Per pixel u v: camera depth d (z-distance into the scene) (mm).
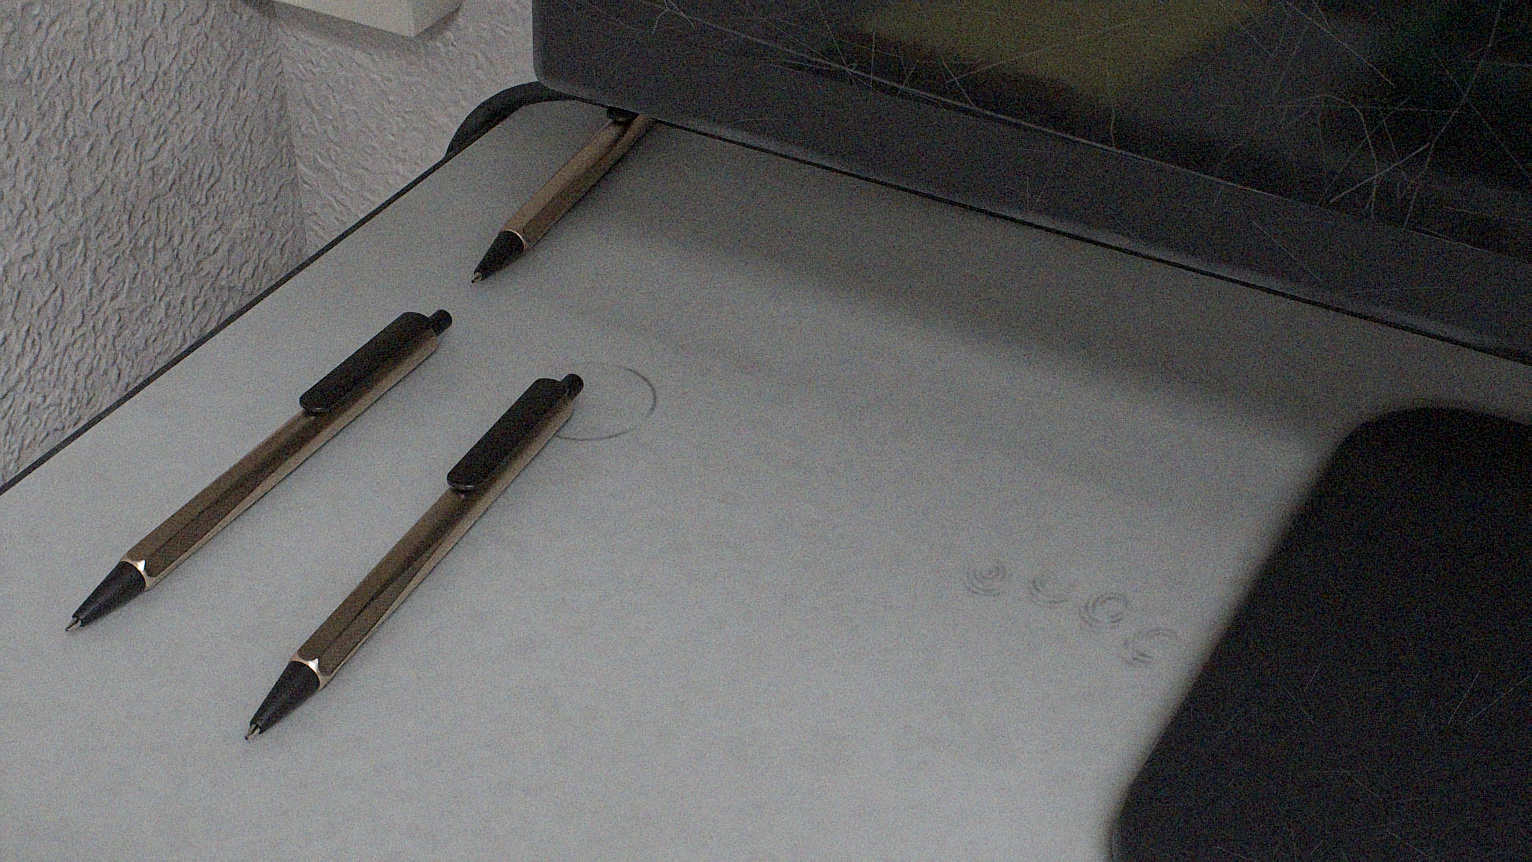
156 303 797
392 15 742
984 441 573
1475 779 462
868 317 617
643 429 577
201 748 487
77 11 723
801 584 529
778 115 461
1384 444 551
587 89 482
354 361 580
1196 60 410
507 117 705
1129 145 425
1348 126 402
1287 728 474
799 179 674
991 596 526
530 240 638
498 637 515
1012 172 440
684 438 574
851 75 447
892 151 451
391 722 493
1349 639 496
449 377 595
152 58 760
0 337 736
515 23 756
